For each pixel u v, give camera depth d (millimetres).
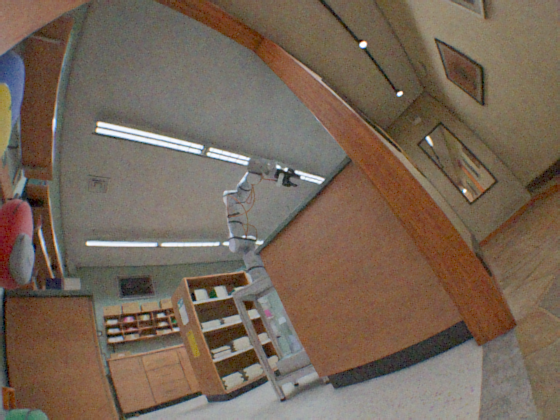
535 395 207
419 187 754
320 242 1131
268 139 3119
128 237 3229
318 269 1124
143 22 1307
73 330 652
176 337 3582
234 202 1849
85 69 1303
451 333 697
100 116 1704
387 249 908
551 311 385
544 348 298
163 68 1724
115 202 2589
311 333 1112
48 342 535
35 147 695
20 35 149
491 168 2788
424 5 1316
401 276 855
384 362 851
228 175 3314
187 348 2287
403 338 810
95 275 3216
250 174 1564
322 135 3552
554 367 224
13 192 636
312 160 3962
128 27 1269
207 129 2527
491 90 1575
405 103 3612
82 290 782
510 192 2582
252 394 1697
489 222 2771
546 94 913
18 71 276
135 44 1414
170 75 1813
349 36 2187
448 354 655
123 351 2768
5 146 292
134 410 1947
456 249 652
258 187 3878
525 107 1258
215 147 2537
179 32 1538
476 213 2914
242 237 1764
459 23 1173
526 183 2295
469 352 561
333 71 2522
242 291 1497
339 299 1029
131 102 1798
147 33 1399
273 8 1647
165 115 2113
